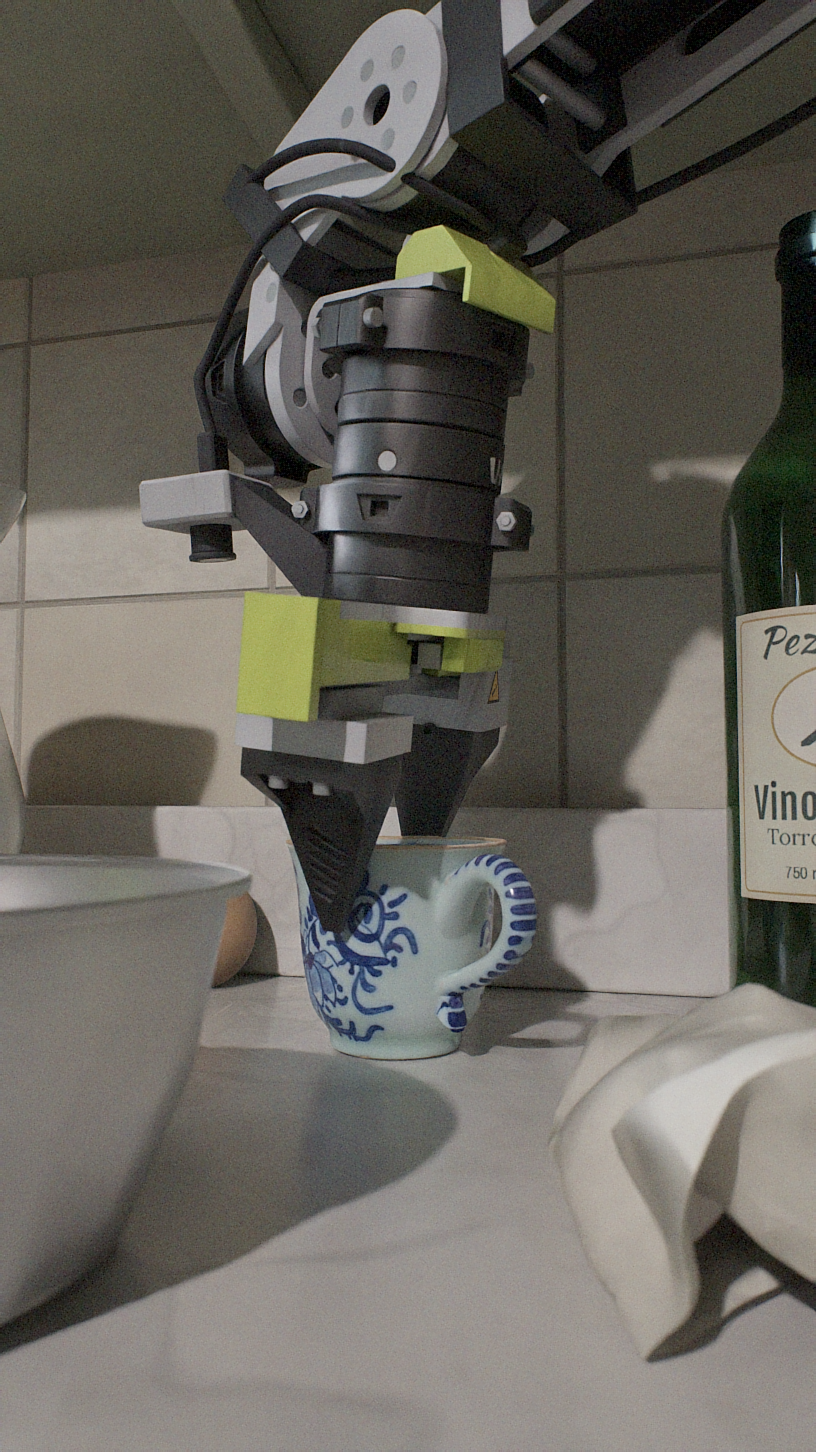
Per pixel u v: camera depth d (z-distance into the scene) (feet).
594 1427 0.477
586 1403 0.495
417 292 1.066
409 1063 1.119
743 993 0.713
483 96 0.979
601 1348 0.545
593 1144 0.642
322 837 1.057
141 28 1.336
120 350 1.915
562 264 1.709
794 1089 0.472
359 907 1.105
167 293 1.896
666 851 1.501
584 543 1.665
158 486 1.219
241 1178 0.784
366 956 1.103
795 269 1.297
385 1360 0.533
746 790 1.235
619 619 1.642
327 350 1.096
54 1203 0.545
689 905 1.488
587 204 1.104
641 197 1.105
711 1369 0.525
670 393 1.643
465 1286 0.613
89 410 1.925
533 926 1.027
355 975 1.109
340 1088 1.024
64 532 1.923
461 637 1.083
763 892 1.205
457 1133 0.889
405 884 1.097
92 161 1.618
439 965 1.110
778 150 1.588
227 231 1.819
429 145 1.028
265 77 1.333
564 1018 1.344
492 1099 0.988
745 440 1.608
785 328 1.311
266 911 1.660
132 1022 0.560
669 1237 0.508
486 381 1.099
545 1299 0.597
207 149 1.587
